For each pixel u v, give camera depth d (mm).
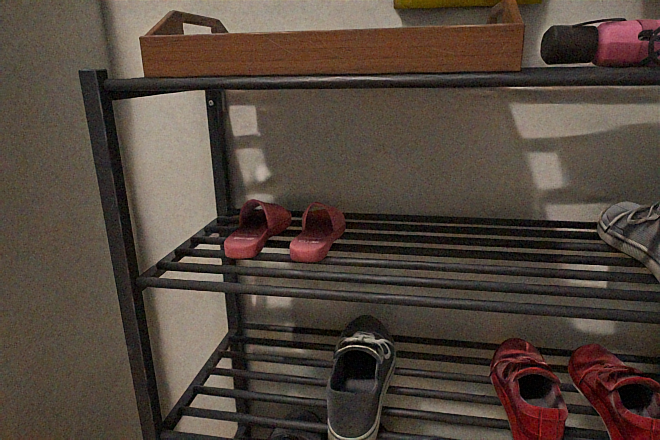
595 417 818
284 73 446
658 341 756
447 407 867
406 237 656
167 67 465
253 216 706
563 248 619
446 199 750
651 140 669
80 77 467
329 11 696
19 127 611
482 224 722
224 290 522
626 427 545
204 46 452
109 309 806
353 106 732
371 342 647
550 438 535
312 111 746
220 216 755
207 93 738
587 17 638
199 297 894
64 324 703
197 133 793
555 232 661
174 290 900
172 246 871
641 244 548
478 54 410
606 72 391
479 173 728
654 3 619
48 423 679
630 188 694
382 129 734
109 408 816
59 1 669
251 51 445
